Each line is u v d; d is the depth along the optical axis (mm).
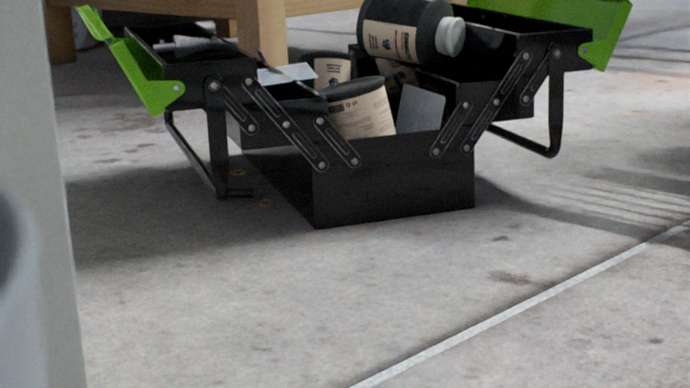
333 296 927
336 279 969
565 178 1286
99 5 2306
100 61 2537
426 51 1242
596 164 1348
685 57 2204
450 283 946
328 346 821
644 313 859
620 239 1048
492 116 1149
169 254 1062
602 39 1205
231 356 810
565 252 1016
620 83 1928
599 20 1224
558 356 785
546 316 861
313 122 1083
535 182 1274
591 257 999
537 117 1657
